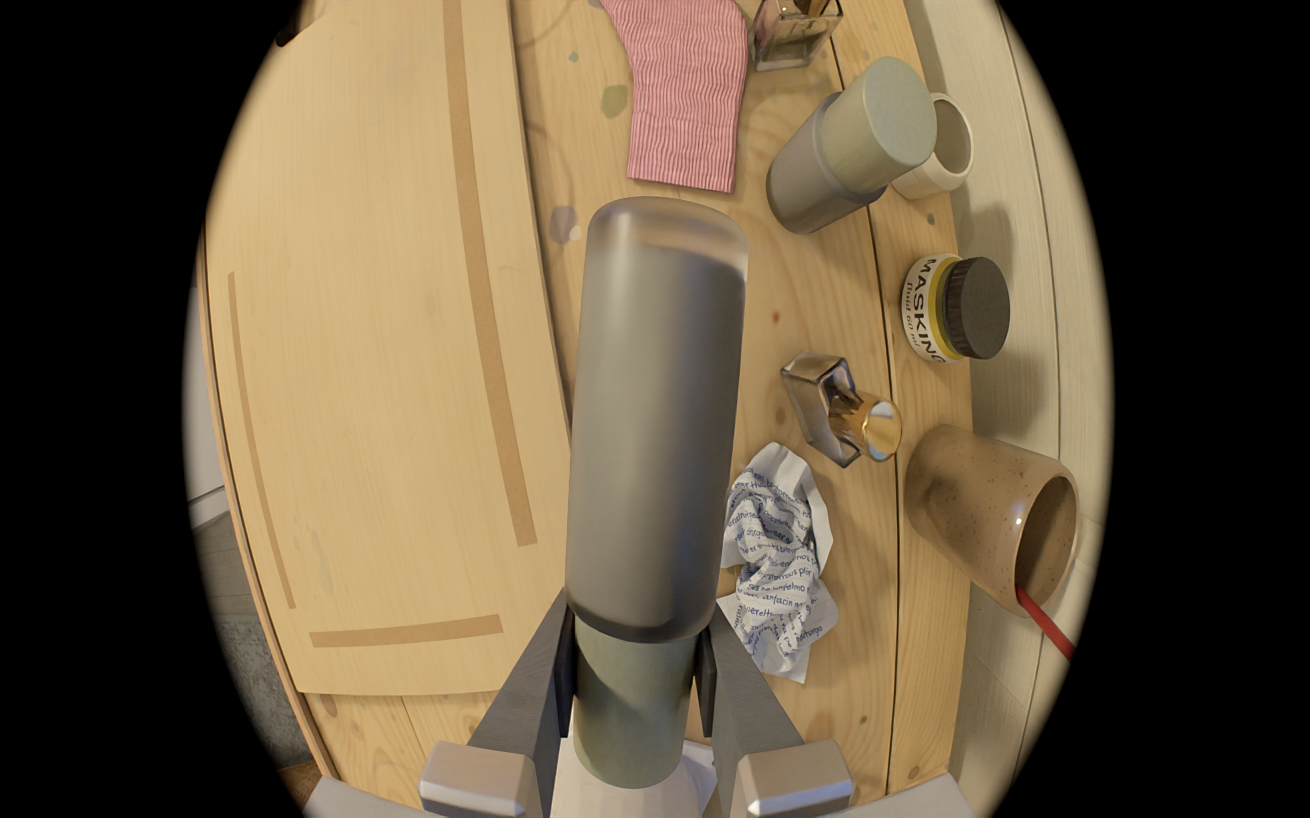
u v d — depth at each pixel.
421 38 0.211
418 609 0.247
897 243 0.240
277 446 0.234
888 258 0.241
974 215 0.263
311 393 0.231
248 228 0.217
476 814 0.056
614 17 0.219
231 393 0.229
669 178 0.230
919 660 0.272
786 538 0.252
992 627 0.289
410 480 0.239
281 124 0.211
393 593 0.246
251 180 0.213
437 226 0.224
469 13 0.211
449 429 0.236
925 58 0.268
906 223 0.239
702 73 0.220
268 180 0.215
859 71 0.228
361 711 0.266
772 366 0.246
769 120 0.232
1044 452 0.223
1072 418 0.193
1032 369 0.228
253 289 0.222
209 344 0.223
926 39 0.259
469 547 0.244
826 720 0.274
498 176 0.223
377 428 0.235
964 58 0.225
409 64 0.212
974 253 0.272
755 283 0.241
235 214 0.215
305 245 0.221
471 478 0.239
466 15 0.211
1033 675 0.230
